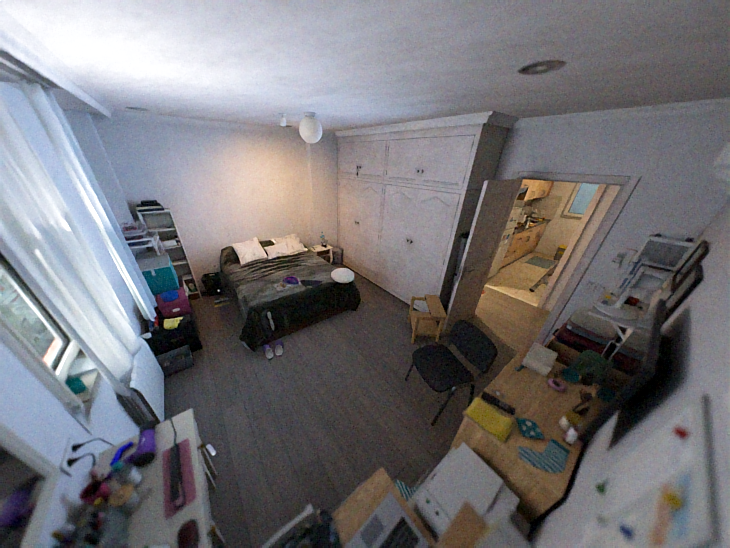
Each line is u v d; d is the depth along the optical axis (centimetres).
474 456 121.2
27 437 87.5
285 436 197.4
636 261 169.4
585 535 65.4
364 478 172.8
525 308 381.1
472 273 284.0
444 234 293.1
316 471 175.9
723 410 49.7
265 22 80.1
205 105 216.9
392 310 366.7
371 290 421.2
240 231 398.4
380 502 106.2
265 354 277.4
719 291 86.8
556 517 96.0
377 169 356.9
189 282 380.8
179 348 264.0
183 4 71.8
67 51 108.3
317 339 303.8
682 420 57.5
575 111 200.4
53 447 97.0
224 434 197.6
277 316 283.4
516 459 108.0
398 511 102.8
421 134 281.9
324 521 99.9
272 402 224.4
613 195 286.0
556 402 133.9
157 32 88.9
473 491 108.3
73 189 197.5
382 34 85.7
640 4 66.4
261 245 410.8
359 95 168.2
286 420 209.4
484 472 115.0
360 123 299.0
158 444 123.4
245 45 97.2
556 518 95.4
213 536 130.8
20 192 102.4
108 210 176.7
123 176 289.2
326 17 76.3
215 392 232.4
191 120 298.7
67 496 96.0
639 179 195.3
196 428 141.7
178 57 111.2
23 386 92.7
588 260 234.0
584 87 138.1
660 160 185.2
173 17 78.8
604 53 95.8
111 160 277.9
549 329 278.0
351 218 447.5
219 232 379.4
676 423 58.9
